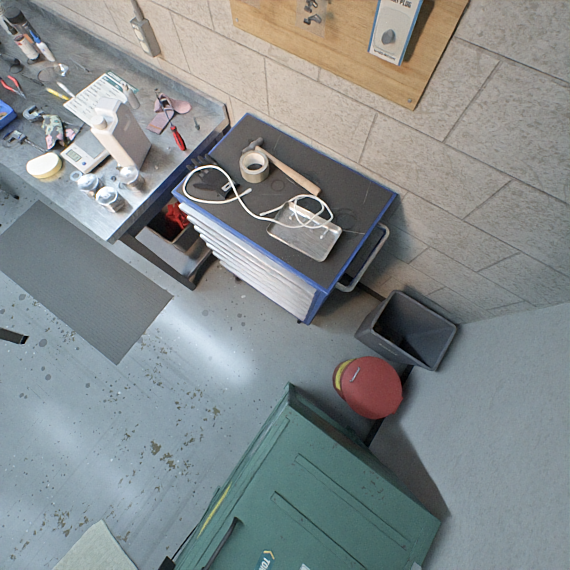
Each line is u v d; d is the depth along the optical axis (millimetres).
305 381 1682
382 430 1460
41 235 2014
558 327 839
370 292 1792
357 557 681
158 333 1789
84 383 1710
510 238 801
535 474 639
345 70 673
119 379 1712
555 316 876
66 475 1567
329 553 685
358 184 916
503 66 503
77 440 1618
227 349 1749
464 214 829
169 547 1458
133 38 1089
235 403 1656
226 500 722
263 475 737
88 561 1434
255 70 855
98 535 1467
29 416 1662
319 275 827
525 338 935
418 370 1513
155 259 1314
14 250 1984
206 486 1535
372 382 1282
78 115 1137
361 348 1731
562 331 817
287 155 957
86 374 1725
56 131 1072
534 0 420
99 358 1752
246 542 695
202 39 880
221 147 974
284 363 1716
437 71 571
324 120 854
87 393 1692
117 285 1888
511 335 1008
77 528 1492
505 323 1082
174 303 1845
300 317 1406
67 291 1882
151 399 1673
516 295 985
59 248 1980
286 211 881
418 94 619
